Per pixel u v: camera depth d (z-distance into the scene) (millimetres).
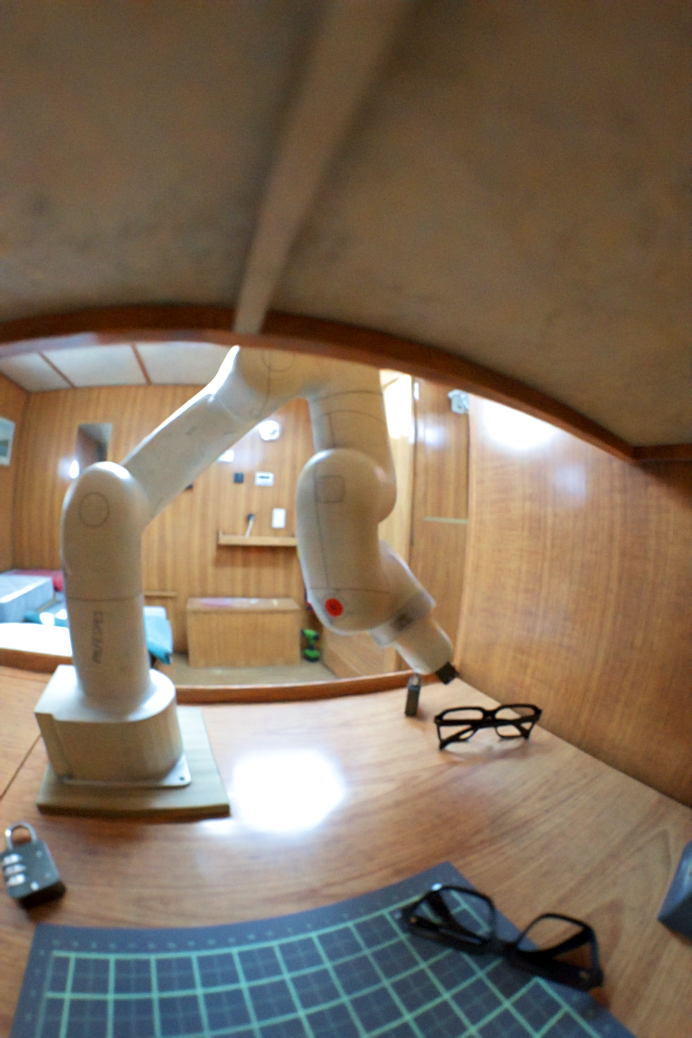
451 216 71
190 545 2371
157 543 2287
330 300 133
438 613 1778
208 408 370
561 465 384
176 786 242
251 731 383
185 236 80
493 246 81
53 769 204
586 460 345
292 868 182
